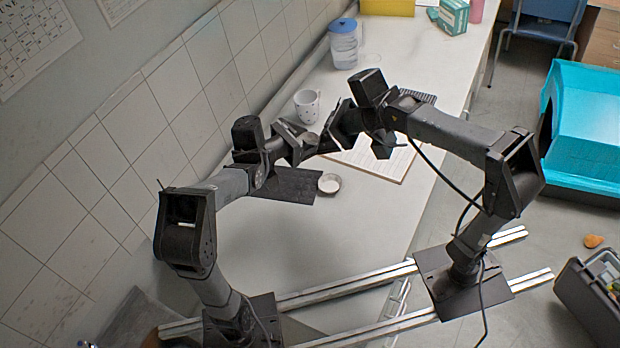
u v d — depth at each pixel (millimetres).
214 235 641
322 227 1102
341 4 1712
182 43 971
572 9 2006
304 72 1519
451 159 1740
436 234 2023
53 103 718
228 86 1189
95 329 970
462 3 1519
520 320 1676
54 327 841
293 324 1002
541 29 2294
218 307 738
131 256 1028
